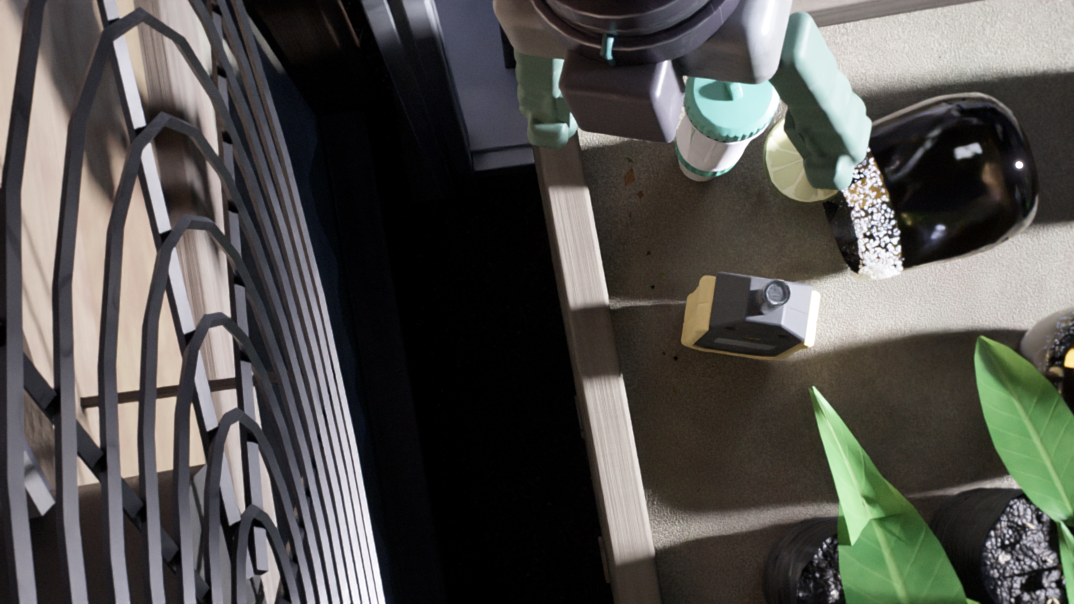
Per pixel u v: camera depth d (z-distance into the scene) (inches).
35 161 18.74
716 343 34.89
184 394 10.31
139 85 25.10
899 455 36.94
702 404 36.98
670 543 36.67
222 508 11.44
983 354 29.54
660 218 37.42
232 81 14.48
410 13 41.29
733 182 37.44
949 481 36.85
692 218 37.38
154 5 25.73
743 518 36.74
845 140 22.94
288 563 12.83
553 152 36.19
